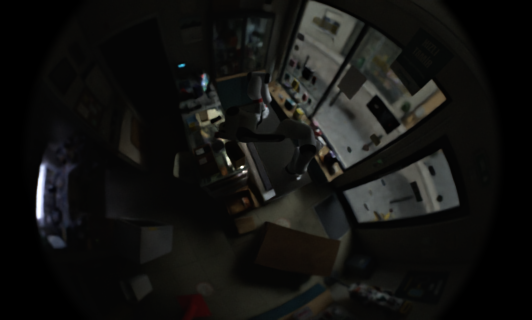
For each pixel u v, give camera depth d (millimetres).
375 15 599
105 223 1163
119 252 816
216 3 945
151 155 2183
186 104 1634
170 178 2103
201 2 946
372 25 730
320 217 2217
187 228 1834
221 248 1802
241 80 2264
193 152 1374
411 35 434
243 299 1467
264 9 1269
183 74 1876
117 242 859
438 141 636
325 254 1565
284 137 724
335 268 1832
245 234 1953
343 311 963
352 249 2008
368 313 690
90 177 1553
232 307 1369
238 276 1644
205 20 1228
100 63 760
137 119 1949
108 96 1073
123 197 1755
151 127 2430
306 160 1016
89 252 613
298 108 2413
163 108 2672
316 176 2346
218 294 1449
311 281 1709
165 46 1271
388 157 1245
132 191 1848
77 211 962
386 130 1197
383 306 553
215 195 1858
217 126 1544
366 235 1857
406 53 399
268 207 2182
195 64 1831
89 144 1292
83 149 1156
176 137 2431
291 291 1608
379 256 1573
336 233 2122
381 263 1429
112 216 1540
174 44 1331
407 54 395
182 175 1981
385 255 1442
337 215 2268
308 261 1507
